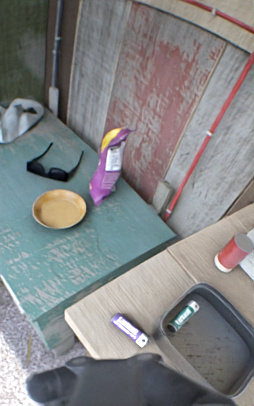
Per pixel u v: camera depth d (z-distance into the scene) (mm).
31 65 723
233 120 476
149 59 493
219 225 427
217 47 368
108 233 659
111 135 506
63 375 115
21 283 549
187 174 637
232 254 347
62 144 735
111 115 734
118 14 427
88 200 679
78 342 1177
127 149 793
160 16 377
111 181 622
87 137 904
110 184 632
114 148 516
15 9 462
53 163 695
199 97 492
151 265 356
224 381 327
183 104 534
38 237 598
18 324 1119
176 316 323
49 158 698
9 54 619
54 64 701
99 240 644
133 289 336
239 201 614
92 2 431
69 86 768
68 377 116
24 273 558
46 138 728
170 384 93
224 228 428
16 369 1053
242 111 445
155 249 705
